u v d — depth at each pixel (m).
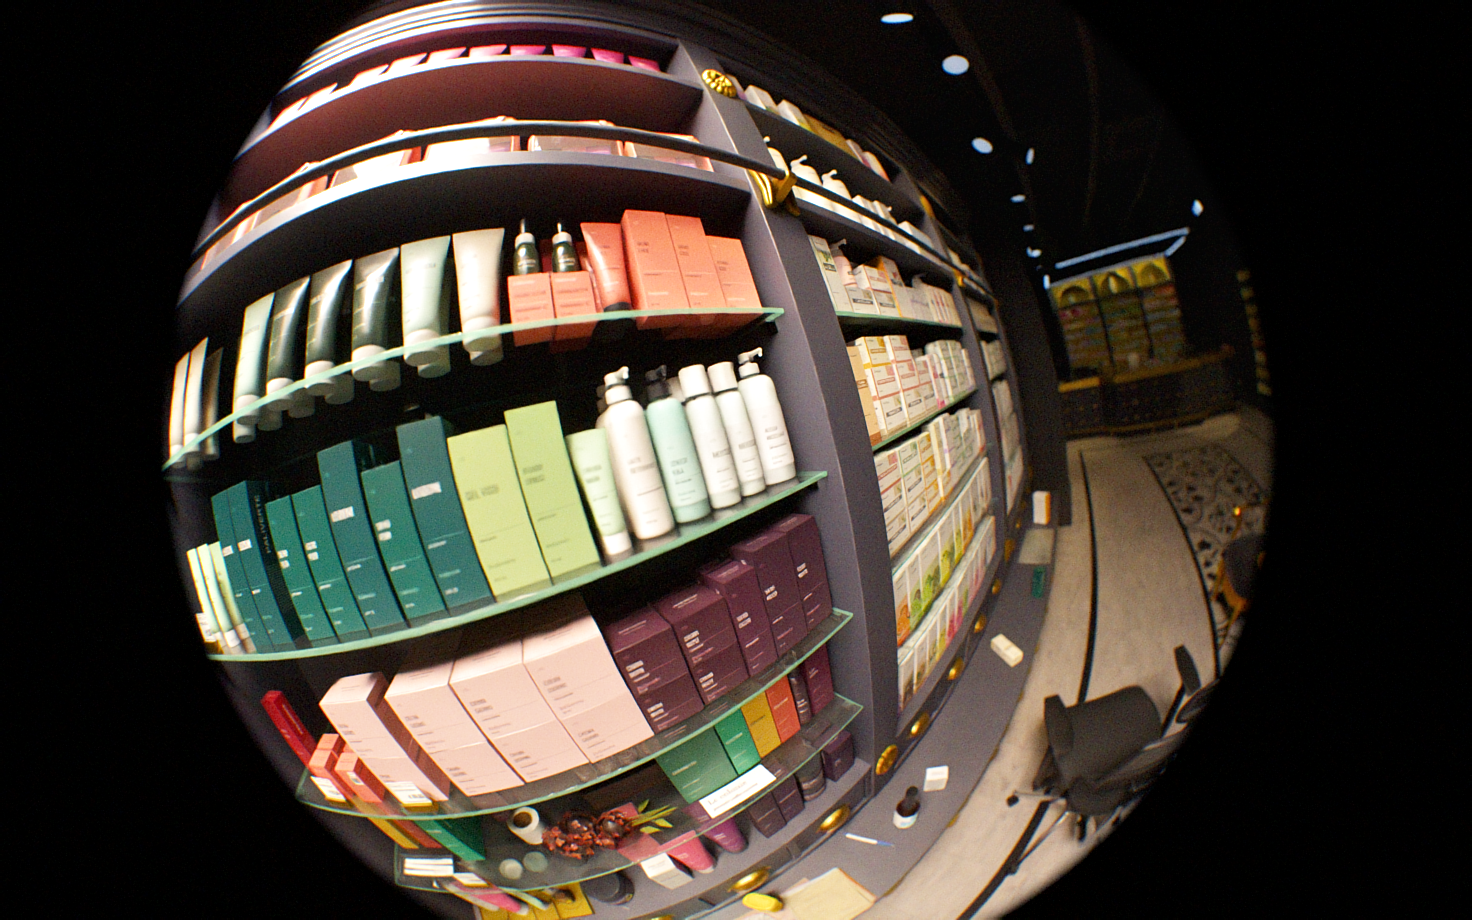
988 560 1.032
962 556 0.920
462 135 0.173
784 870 0.296
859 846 0.322
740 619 0.384
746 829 0.369
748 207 0.448
